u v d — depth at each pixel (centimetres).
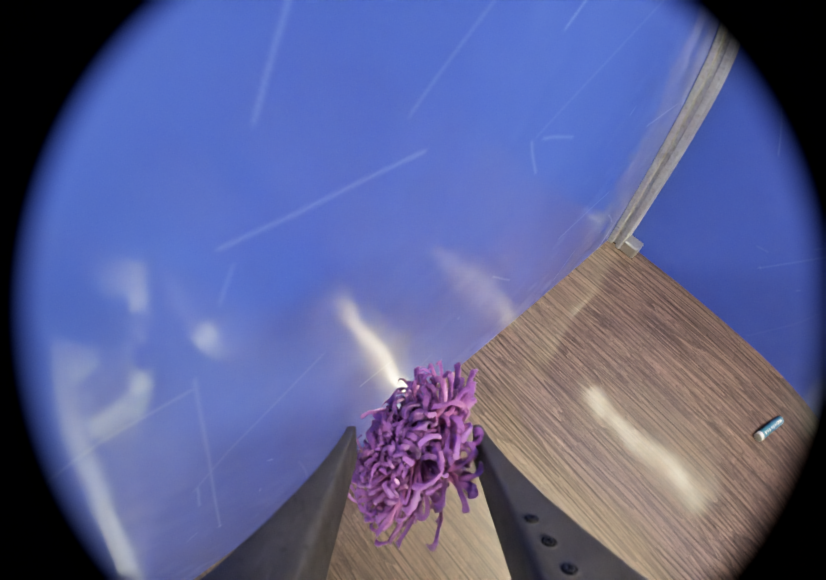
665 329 40.4
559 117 16.9
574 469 34.1
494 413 37.0
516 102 13.9
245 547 7.5
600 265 44.9
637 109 22.7
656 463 33.7
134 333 9.5
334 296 14.9
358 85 9.1
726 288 37.9
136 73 5.7
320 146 9.6
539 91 14.3
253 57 6.9
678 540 30.2
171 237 8.5
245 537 31.4
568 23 12.4
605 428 35.7
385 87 9.6
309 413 21.5
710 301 40.6
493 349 40.3
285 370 16.4
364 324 18.4
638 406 36.5
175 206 8.0
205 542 25.3
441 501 12.4
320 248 12.4
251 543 7.6
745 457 33.1
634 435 35.2
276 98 7.9
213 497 20.7
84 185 6.3
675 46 19.7
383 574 30.6
